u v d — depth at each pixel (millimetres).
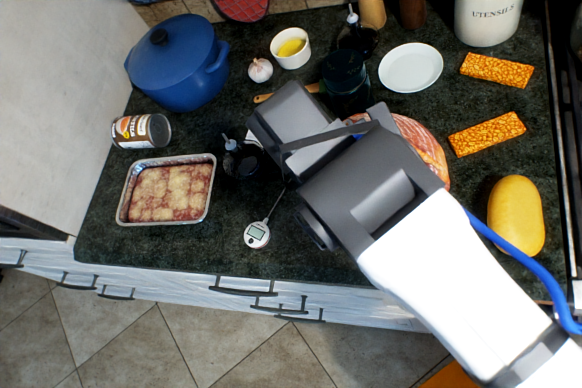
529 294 601
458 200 681
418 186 231
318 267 707
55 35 848
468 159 705
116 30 1003
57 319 1962
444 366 1390
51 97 841
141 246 841
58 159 858
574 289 571
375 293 891
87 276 1385
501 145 698
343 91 723
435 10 863
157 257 821
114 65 999
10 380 1899
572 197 636
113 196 923
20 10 779
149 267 836
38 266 1302
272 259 740
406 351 1445
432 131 748
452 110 753
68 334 1908
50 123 840
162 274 1082
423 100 781
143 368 1723
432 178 229
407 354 1440
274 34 982
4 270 2201
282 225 762
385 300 965
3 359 1961
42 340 1938
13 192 771
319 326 1574
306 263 717
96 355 1817
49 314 1989
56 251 1001
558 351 194
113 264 870
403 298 220
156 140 901
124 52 1029
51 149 843
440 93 776
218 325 1701
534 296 599
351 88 718
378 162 239
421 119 765
